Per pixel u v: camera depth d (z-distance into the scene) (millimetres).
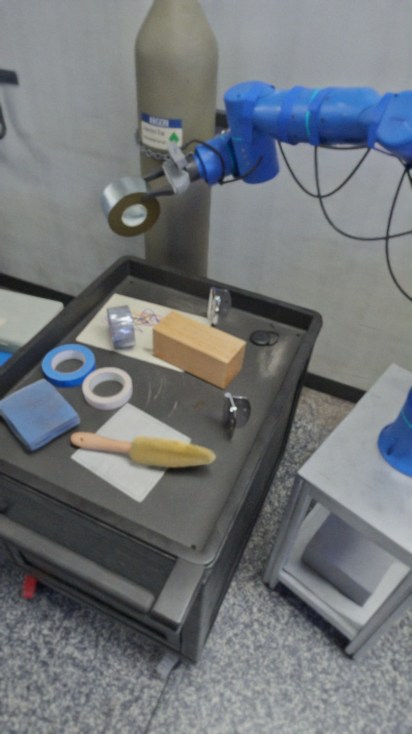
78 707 1253
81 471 958
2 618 1396
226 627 1401
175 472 965
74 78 1612
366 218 1515
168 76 1217
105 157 1761
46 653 1337
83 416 1056
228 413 1010
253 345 1240
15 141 1881
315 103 956
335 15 1217
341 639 1390
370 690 1304
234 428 981
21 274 2396
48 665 1317
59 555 784
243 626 1405
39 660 1324
